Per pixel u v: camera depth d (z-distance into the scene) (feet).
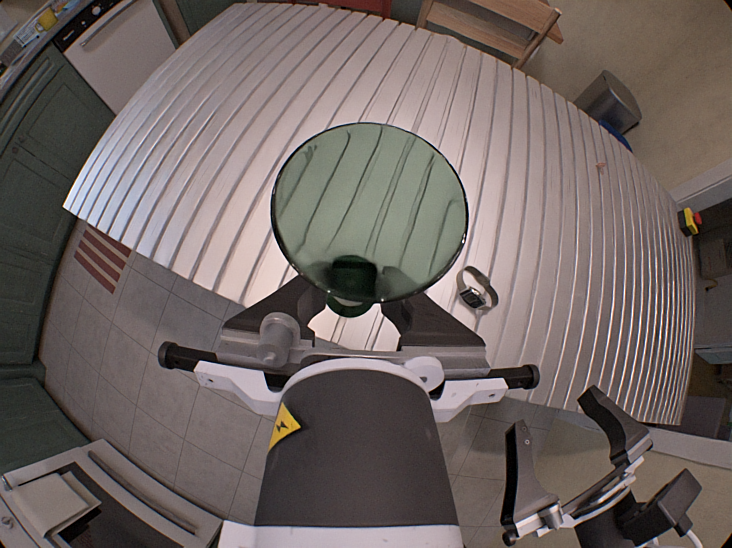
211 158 1.157
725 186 1.120
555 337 1.118
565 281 1.185
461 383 0.327
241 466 2.854
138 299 3.171
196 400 2.989
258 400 0.273
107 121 2.890
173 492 2.585
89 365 2.825
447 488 0.166
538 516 0.353
